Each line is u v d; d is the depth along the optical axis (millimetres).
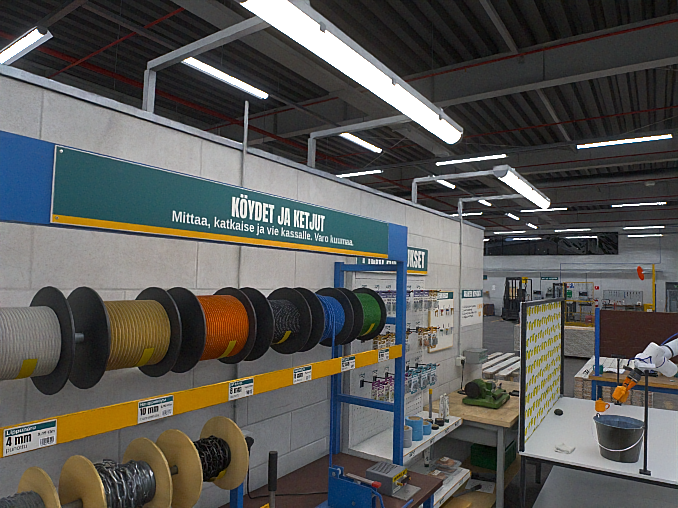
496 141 12519
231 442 1584
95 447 1489
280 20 1253
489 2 6010
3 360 996
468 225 4438
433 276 3742
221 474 1521
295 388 2324
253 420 2082
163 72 8712
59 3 6447
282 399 2243
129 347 1231
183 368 1434
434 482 2195
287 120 10425
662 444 3276
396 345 2297
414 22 6835
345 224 1921
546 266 25839
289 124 10385
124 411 1124
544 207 4179
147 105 1724
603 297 24123
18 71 1301
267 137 10605
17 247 1310
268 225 1544
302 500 1985
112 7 6557
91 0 6488
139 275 1630
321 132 2518
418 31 7084
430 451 3530
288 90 9575
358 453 2588
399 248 2325
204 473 1467
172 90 9566
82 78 9124
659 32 6487
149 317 1299
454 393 4000
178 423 1755
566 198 18426
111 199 1098
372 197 2959
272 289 2193
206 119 11335
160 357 1336
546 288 25778
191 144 1816
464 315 4317
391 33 7338
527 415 3355
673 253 22496
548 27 6921
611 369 5223
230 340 1515
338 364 1880
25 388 1322
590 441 3344
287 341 1852
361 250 2022
